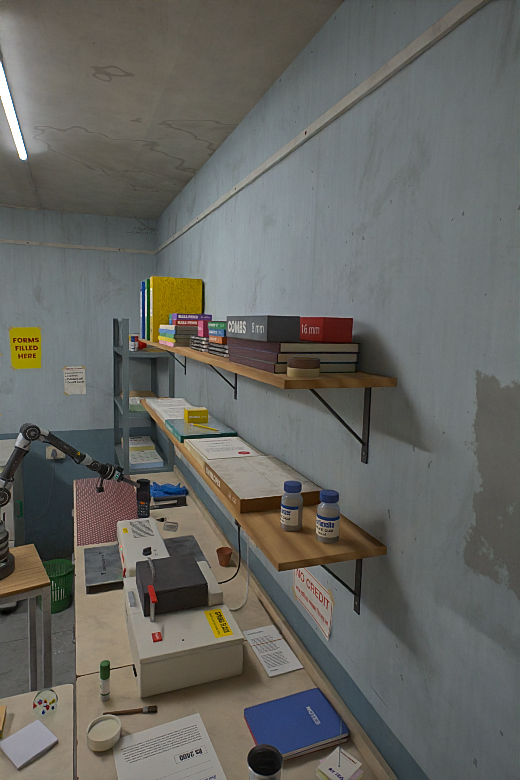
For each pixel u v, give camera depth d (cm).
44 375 365.7
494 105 77.6
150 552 182.8
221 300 218.3
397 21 99.8
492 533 79.1
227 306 210.1
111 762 110.2
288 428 152.8
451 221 86.4
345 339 109.3
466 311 83.4
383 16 104.1
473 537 82.9
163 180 271.5
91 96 172.2
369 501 111.6
